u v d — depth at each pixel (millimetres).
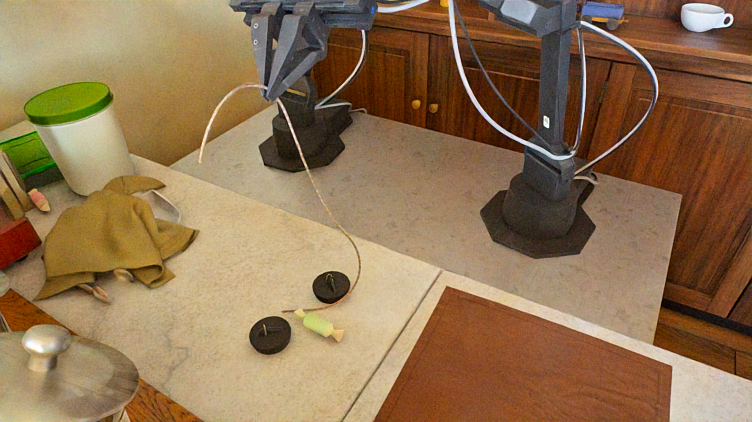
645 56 1251
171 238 704
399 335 579
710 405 487
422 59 1610
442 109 1678
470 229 938
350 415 498
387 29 1616
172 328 597
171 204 769
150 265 655
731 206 1354
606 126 1416
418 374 531
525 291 806
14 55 1053
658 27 1363
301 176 1109
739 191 1321
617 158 1459
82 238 727
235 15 1568
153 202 799
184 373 545
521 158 1133
